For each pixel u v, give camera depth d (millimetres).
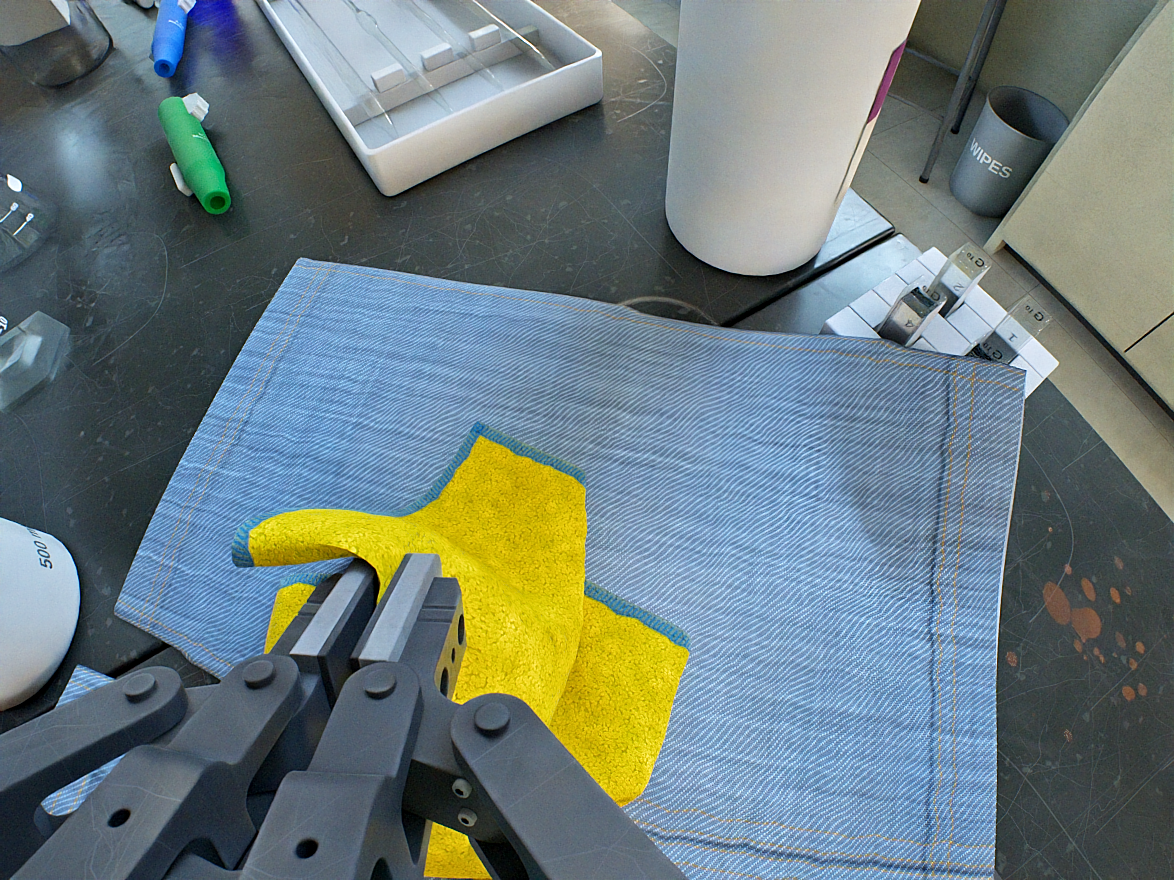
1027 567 191
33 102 373
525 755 70
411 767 75
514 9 335
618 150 293
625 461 210
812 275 254
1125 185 939
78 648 190
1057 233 1128
